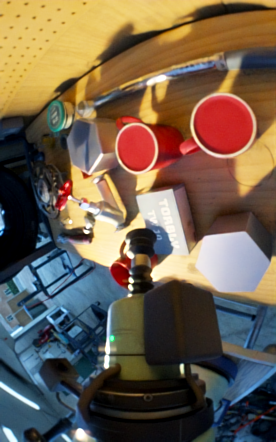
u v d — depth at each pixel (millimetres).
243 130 172
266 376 297
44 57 225
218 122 184
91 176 490
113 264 441
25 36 128
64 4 95
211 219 344
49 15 106
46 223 825
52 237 813
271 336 1323
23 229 837
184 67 220
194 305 73
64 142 479
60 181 523
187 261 419
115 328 83
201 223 360
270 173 248
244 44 167
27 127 647
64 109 389
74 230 667
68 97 418
